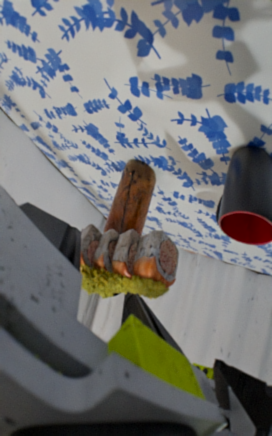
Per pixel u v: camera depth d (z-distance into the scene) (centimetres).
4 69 26.2
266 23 8.6
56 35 18.4
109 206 68.8
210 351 54.0
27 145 48.6
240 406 7.5
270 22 8.3
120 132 31.1
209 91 17.4
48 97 30.1
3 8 15.1
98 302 81.8
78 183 63.0
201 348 55.3
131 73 20.3
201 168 28.9
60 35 18.3
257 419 6.9
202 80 16.8
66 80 25.1
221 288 59.7
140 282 9.5
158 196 44.6
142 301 12.4
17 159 46.5
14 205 5.3
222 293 59.0
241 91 15.1
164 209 49.2
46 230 6.8
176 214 48.2
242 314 52.3
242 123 18.1
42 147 50.4
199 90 18.0
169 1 11.6
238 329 51.2
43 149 51.3
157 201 47.2
